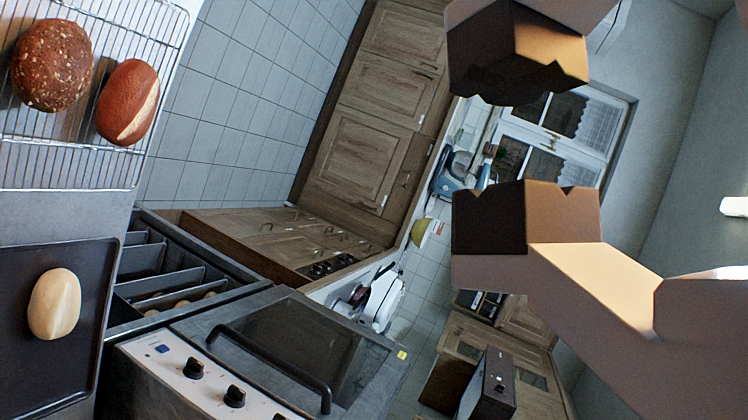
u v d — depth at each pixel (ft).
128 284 3.534
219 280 4.376
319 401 2.717
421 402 7.050
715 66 8.069
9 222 1.341
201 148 6.462
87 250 1.776
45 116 1.348
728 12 7.870
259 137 7.893
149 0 1.576
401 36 9.000
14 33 1.099
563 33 0.193
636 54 9.292
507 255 0.174
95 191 1.667
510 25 0.175
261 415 2.360
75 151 1.544
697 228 6.830
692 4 8.551
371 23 9.181
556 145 10.510
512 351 8.180
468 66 0.201
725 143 6.683
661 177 9.203
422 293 10.890
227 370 2.663
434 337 10.489
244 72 6.668
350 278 6.187
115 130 1.493
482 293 9.673
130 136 1.556
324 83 9.381
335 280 5.496
